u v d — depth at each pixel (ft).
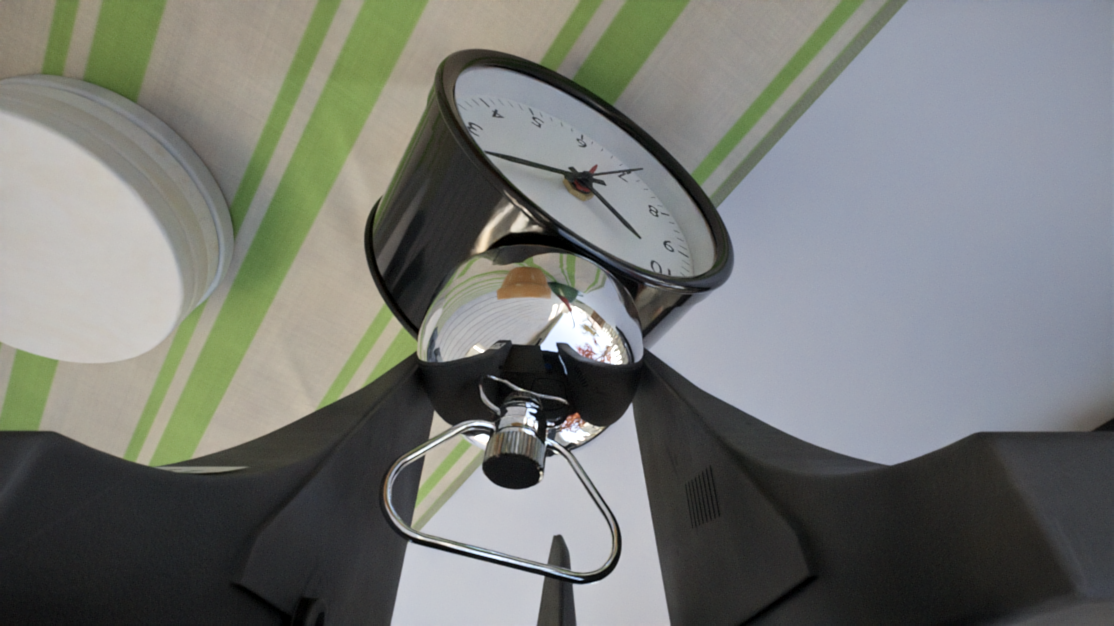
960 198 0.760
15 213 0.629
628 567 1.207
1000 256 0.807
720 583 0.287
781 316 0.862
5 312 0.700
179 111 0.695
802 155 0.728
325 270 0.815
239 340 0.882
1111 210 0.769
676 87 0.680
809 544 0.203
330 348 0.890
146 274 0.671
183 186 0.688
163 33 0.648
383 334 0.876
